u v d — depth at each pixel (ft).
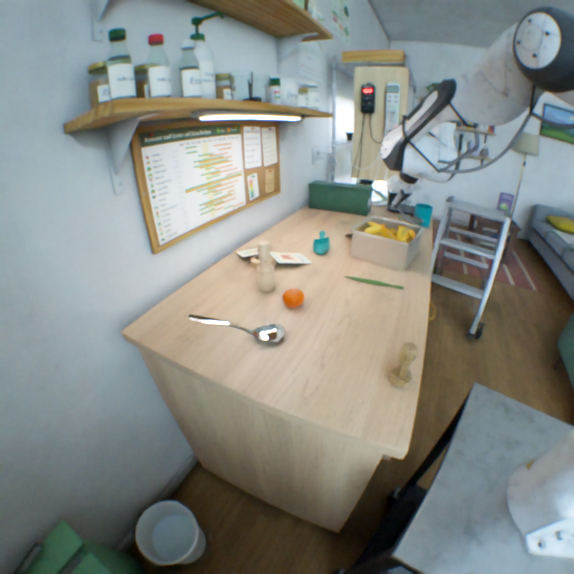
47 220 1.333
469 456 1.186
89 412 1.830
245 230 3.405
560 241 6.622
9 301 1.194
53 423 1.528
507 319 5.741
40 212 1.278
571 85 0.522
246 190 3.167
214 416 2.013
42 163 1.201
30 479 1.306
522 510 0.823
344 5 4.321
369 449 1.284
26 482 1.271
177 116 1.803
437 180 1.831
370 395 1.487
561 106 6.986
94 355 1.838
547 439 1.154
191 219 2.489
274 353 1.798
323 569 2.201
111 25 1.194
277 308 2.219
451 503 0.996
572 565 0.522
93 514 1.841
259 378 1.619
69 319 1.607
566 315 5.684
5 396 1.190
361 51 4.086
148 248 2.151
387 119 4.307
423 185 11.610
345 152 6.378
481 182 10.303
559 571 0.534
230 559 2.289
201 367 1.689
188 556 1.990
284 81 2.461
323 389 1.541
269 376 1.632
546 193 9.031
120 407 2.131
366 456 1.401
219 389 1.630
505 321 5.683
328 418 1.375
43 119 1.107
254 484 2.635
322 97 4.485
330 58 4.380
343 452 1.476
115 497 2.105
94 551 1.429
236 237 3.269
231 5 1.800
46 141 1.176
